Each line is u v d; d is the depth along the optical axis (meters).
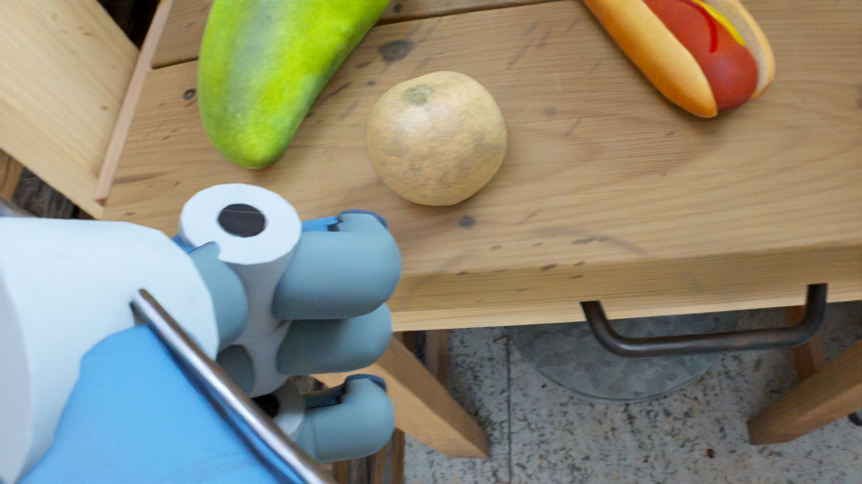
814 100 0.216
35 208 0.321
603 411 0.961
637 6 0.215
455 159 0.196
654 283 0.223
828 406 0.610
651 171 0.218
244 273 0.115
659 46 0.208
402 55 0.269
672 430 0.924
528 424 0.979
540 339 0.752
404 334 0.816
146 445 0.051
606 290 0.230
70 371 0.050
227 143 0.233
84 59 0.297
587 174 0.223
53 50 0.275
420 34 0.273
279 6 0.229
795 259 0.202
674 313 0.349
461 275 0.219
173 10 0.327
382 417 0.173
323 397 0.174
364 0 0.240
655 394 0.702
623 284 0.224
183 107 0.287
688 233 0.205
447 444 0.822
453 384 1.035
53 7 0.275
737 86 0.197
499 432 0.983
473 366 1.041
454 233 0.225
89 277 0.057
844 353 0.546
